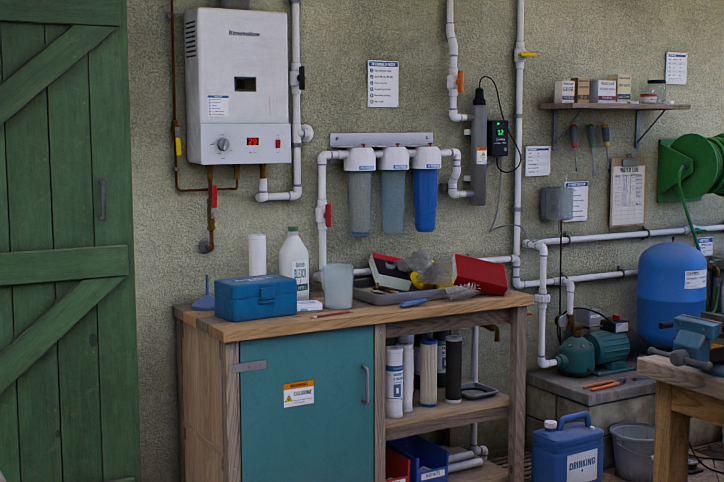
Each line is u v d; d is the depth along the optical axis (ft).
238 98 10.539
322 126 11.658
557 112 13.487
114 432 10.221
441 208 12.690
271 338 9.846
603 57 13.854
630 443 12.323
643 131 14.409
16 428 9.698
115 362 10.148
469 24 12.611
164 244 10.795
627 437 12.319
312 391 10.153
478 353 13.244
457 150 12.339
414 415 11.129
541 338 13.099
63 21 9.457
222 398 9.758
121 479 10.277
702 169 13.997
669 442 6.982
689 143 14.177
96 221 9.895
